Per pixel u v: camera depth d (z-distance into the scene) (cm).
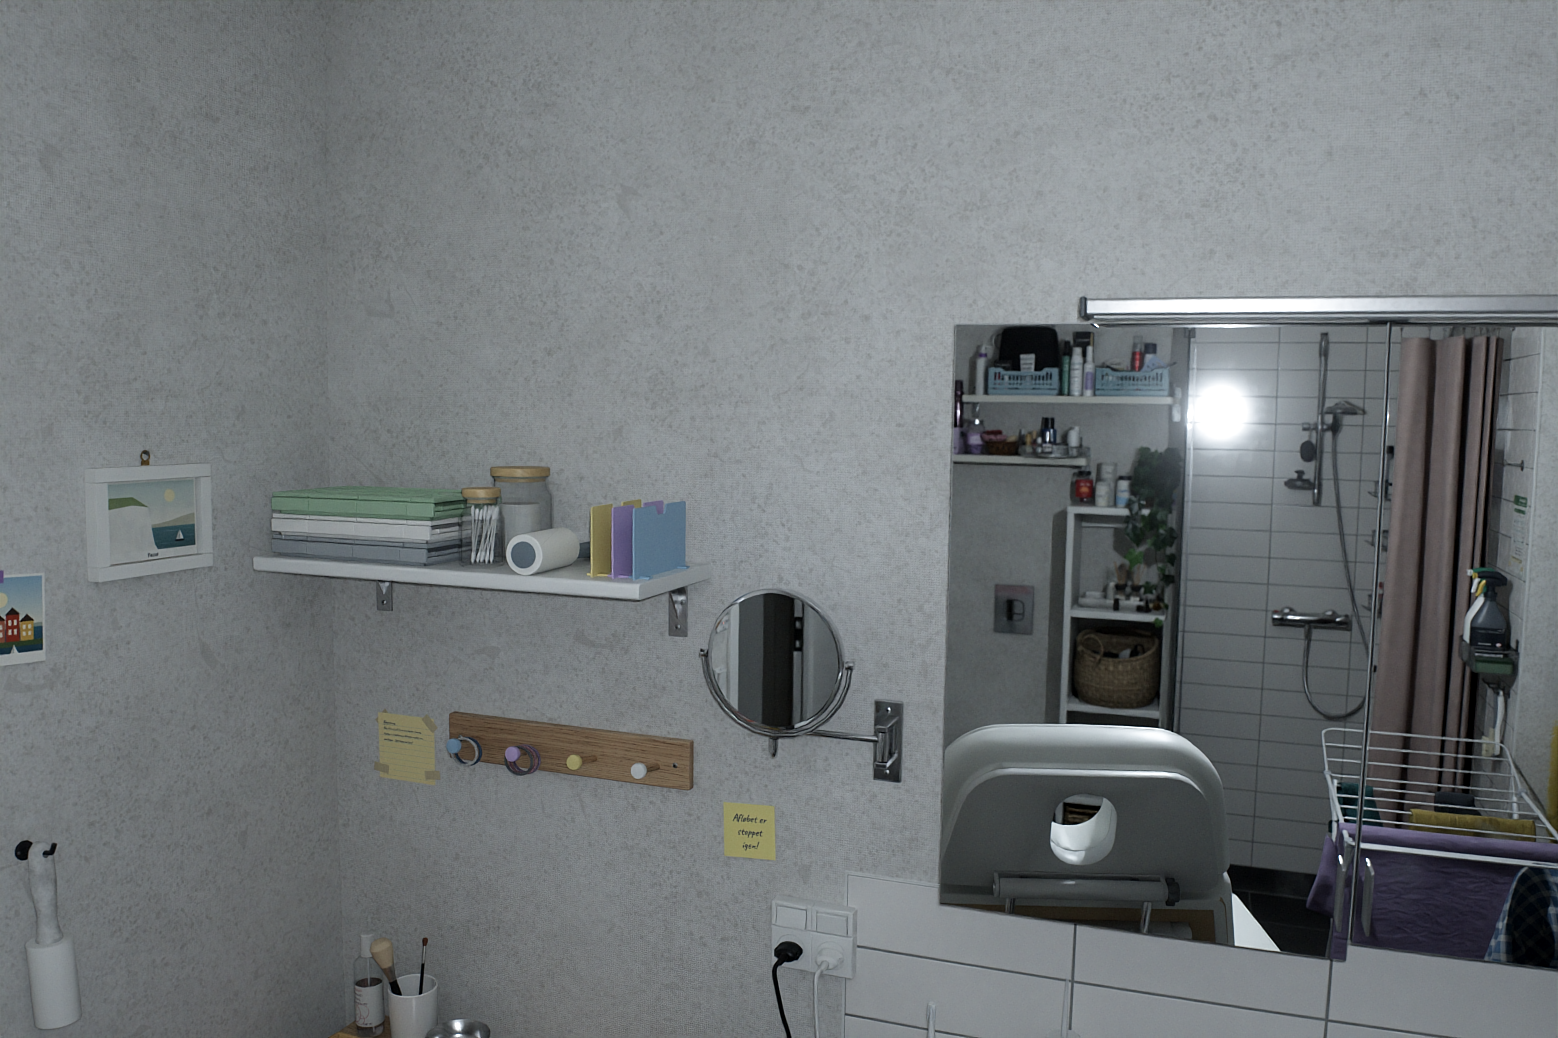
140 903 153.1
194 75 155.5
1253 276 136.4
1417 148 129.3
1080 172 142.1
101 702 146.6
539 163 167.4
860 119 150.9
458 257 173.2
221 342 162.7
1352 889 126.1
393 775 184.7
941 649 152.8
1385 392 121.3
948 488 150.8
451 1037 178.5
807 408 156.5
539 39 165.8
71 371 140.7
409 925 186.2
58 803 141.2
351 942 190.7
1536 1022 131.5
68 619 141.7
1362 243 132.1
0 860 134.0
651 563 149.8
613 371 165.9
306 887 182.9
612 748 168.9
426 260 175.2
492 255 171.2
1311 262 134.1
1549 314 107.6
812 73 152.6
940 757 154.0
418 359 177.0
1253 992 142.3
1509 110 125.8
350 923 190.4
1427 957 135.1
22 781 136.5
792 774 161.4
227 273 163.0
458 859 181.8
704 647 164.4
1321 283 133.9
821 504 156.9
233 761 167.9
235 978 169.3
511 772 169.9
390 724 184.1
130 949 151.7
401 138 175.1
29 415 135.6
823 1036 162.9
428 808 183.0
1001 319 146.8
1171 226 139.0
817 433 156.3
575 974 176.1
